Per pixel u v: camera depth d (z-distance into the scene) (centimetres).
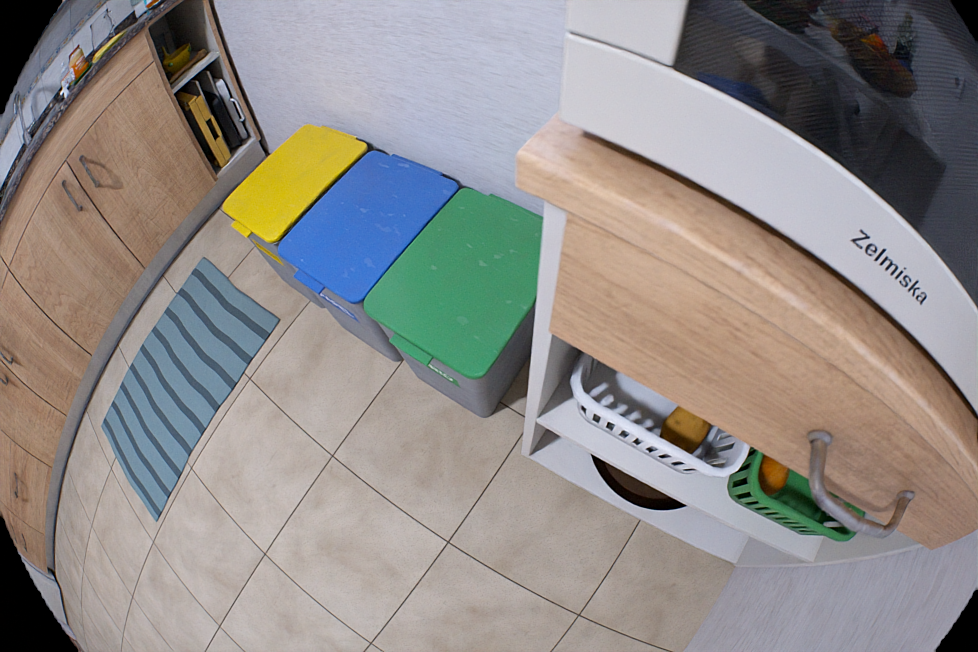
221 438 96.7
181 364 106.1
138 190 92.8
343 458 96.0
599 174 19.0
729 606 69.8
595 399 62.8
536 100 66.0
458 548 87.0
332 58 82.0
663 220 17.9
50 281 65.6
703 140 15.0
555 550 86.4
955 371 11.5
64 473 81.2
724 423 28.5
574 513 90.3
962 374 11.1
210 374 104.9
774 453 27.3
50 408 71.8
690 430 55.1
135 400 99.6
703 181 16.5
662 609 77.9
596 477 86.6
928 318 11.9
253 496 90.2
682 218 17.9
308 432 98.7
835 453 22.2
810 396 20.2
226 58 99.1
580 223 21.6
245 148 130.2
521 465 95.7
